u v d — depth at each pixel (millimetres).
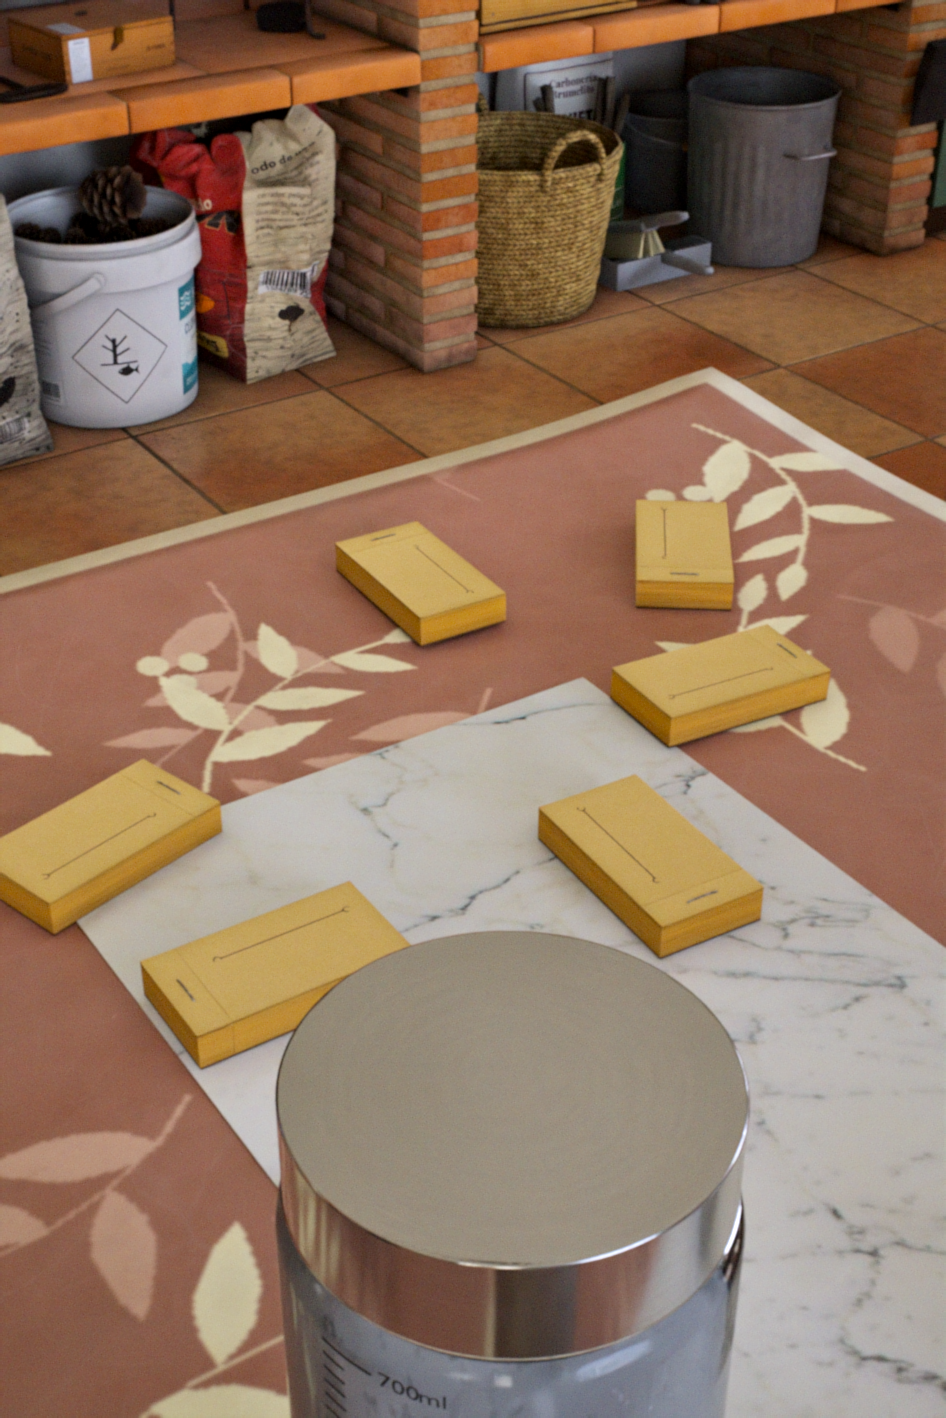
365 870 695
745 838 711
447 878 691
